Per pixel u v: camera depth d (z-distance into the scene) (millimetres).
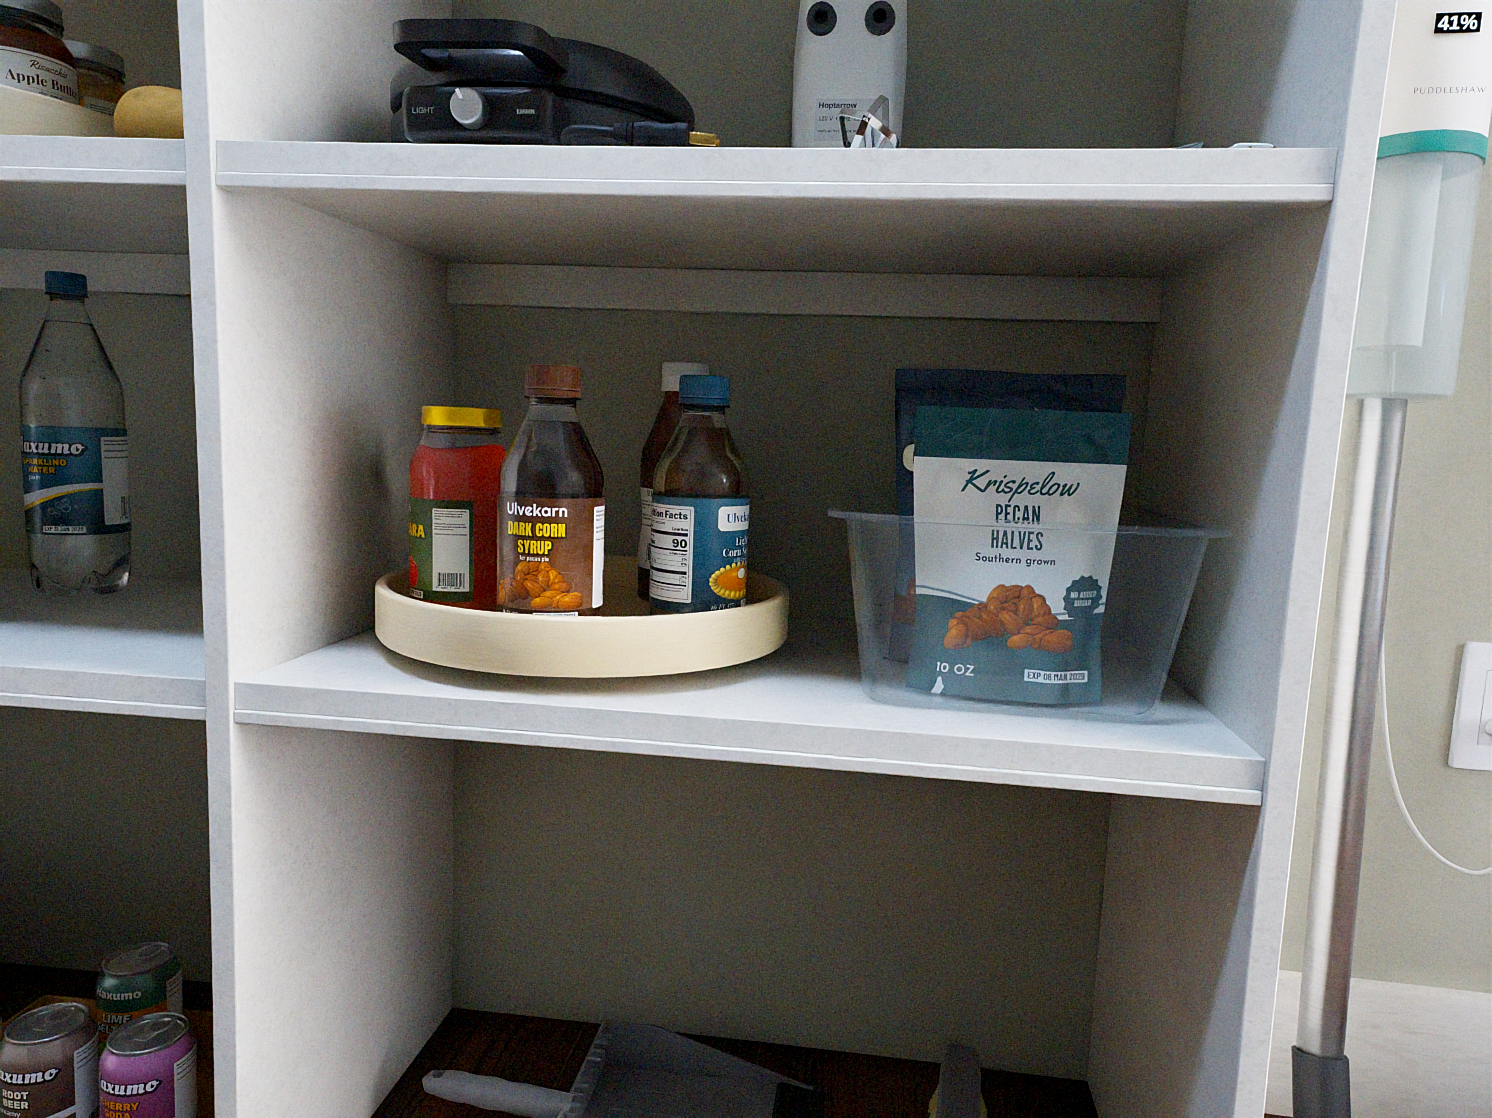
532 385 691
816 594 988
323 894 817
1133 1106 849
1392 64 779
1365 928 963
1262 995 621
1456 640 920
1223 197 568
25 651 745
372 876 897
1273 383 629
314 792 794
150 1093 807
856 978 1034
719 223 729
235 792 695
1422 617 921
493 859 1068
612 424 992
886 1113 956
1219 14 789
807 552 984
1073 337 927
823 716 657
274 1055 763
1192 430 786
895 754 635
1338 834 845
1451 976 959
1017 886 1000
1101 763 619
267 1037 753
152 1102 808
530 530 684
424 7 904
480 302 973
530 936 1074
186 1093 830
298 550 752
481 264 969
